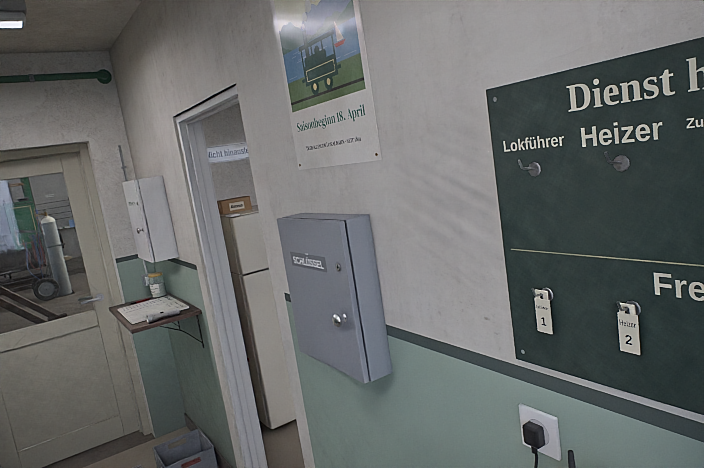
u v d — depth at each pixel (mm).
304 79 1465
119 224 3515
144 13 2602
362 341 1343
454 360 1184
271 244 1898
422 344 1271
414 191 1178
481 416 1148
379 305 1365
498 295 1033
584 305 859
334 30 1298
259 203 1911
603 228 804
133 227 3163
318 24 1351
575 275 862
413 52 1089
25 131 3209
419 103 1105
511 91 890
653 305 764
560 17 807
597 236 815
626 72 727
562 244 870
